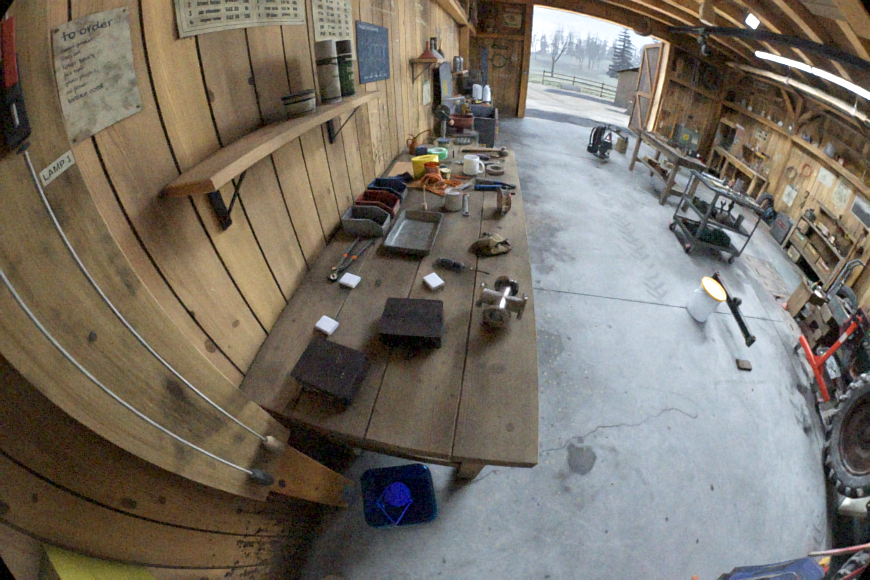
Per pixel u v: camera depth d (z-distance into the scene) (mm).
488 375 654
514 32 5041
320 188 923
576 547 870
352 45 859
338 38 753
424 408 597
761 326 1652
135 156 268
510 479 1157
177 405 290
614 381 1493
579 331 1775
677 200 3456
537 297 2000
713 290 1629
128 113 221
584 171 3857
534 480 1142
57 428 123
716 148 4612
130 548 168
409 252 966
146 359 243
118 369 195
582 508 1007
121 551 143
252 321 668
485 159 1641
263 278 700
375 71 1121
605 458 1173
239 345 620
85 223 142
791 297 1725
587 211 2932
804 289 1493
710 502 825
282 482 584
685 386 1395
